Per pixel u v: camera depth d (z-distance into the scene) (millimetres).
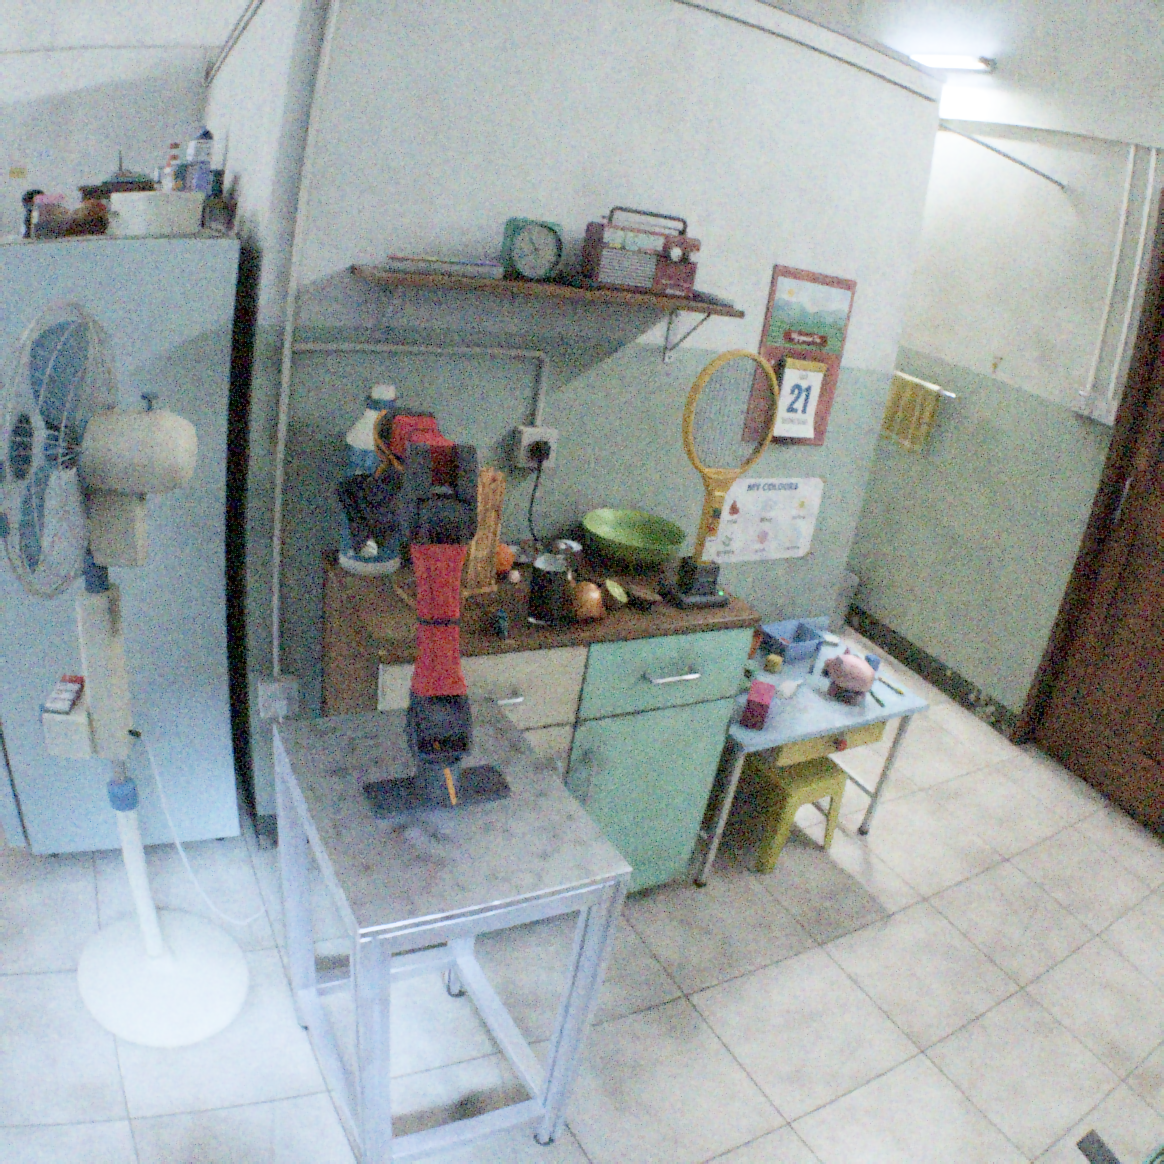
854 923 2081
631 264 1681
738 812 2475
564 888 1072
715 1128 1476
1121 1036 1698
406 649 1457
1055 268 2685
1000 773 2835
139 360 1456
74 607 1582
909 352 3370
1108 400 2546
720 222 1867
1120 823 2600
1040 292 2762
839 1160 1408
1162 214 2236
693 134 1739
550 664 1608
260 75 1684
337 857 1047
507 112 1547
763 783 2231
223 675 1808
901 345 3403
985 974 1922
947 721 3139
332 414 1667
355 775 1207
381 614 1557
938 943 2027
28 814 1696
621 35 1564
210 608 1732
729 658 1818
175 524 1624
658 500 2121
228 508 2005
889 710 2185
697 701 1829
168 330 1459
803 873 2251
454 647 1148
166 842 1904
